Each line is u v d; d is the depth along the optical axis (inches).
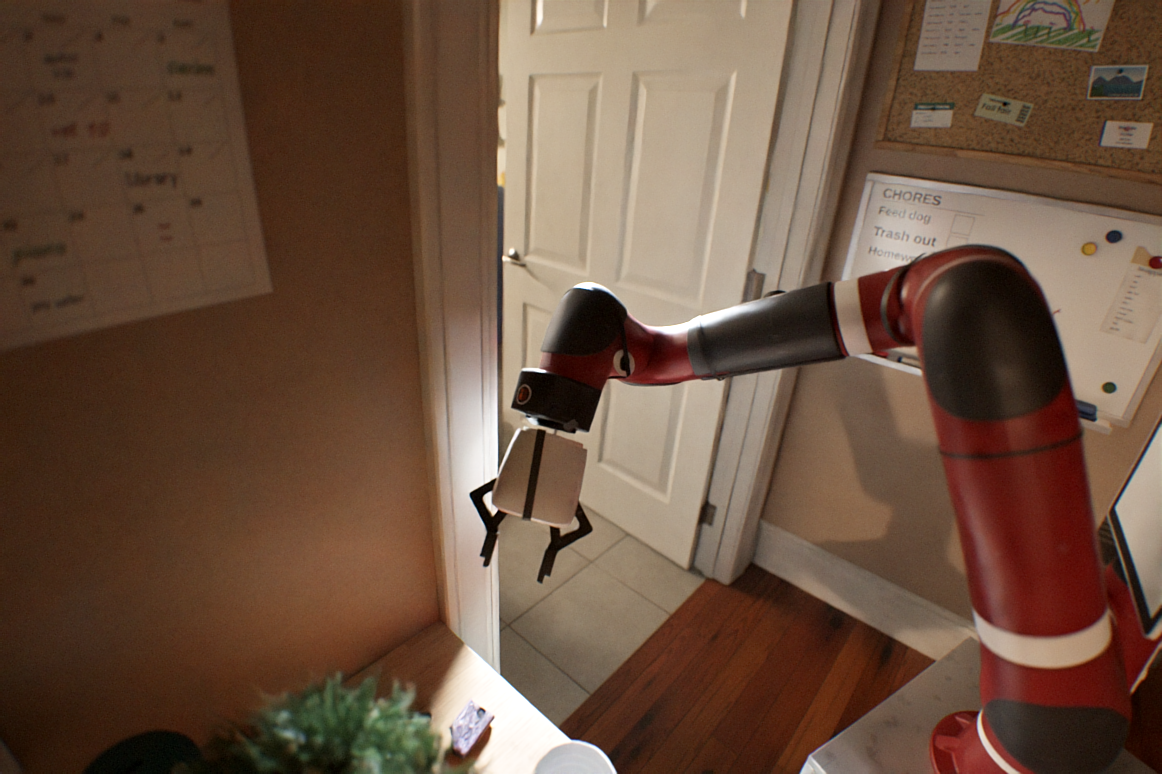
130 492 16.79
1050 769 17.63
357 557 24.95
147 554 17.77
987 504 16.58
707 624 68.23
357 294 20.70
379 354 22.33
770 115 51.50
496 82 21.47
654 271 66.44
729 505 70.33
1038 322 15.21
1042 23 41.79
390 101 19.05
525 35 69.94
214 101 14.93
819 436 67.38
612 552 79.43
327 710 13.44
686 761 52.24
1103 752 16.72
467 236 22.88
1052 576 15.82
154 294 15.46
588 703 57.58
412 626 29.39
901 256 55.09
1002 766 25.66
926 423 58.39
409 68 18.80
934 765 28.64
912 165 52.35
